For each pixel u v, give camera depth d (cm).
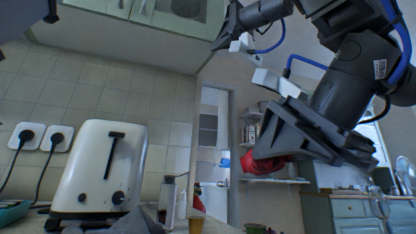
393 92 25.7
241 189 236.4
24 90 78.6
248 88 300.5
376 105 379.0
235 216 221.2
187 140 92.0
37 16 11.3
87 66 90.4
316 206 233.9
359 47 23.9
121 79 93.2
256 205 234.7
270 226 230.4
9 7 9.3
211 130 457.5
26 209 48.2
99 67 92.0
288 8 43.1
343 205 224.3
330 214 217.3
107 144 45.9
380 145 303.7
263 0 44.8
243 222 222.4
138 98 92.2
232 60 312.1
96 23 73.9
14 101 76.0
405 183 295.9
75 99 83.3
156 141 87.3
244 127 262.0
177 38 79.7
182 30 77.5
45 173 70.6
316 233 226.8
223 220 233.6
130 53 91.6
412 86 25.1
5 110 74.0
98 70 91.3
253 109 261.6
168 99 96.9
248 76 309.9
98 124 47.4
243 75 307.4
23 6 9.9
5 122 72.6
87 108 83.5
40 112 77.4
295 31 246.1
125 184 44.0
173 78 102.4
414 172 303.1
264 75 31.3
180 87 101.7
